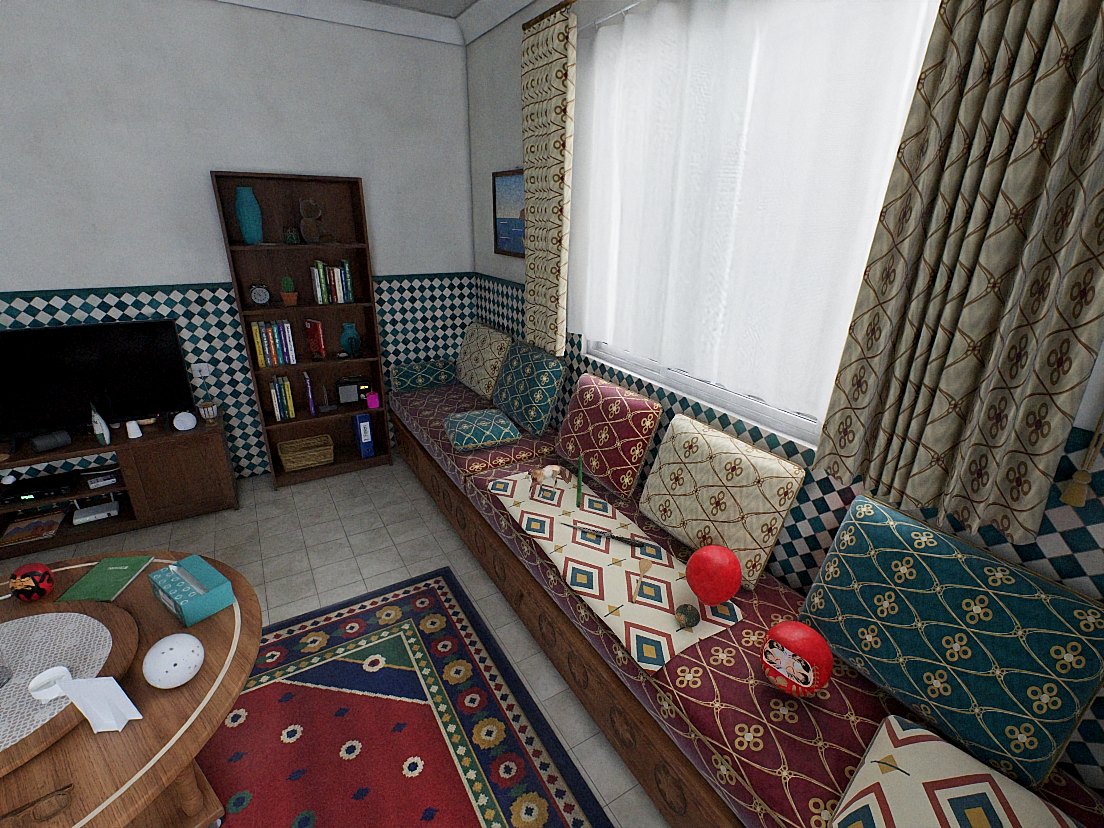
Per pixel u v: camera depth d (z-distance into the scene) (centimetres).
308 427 345.1
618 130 208.7
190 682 125.2
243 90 275.0
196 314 295.1
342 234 319.5
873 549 137.5
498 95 298.6
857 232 145.4
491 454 266.8
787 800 112.1
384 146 317.5
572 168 238.9
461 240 360.1
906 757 108.4
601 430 231.8
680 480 191.6
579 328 268.1
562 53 211.0
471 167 346.3
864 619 135.8
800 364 158.6
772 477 165.8
